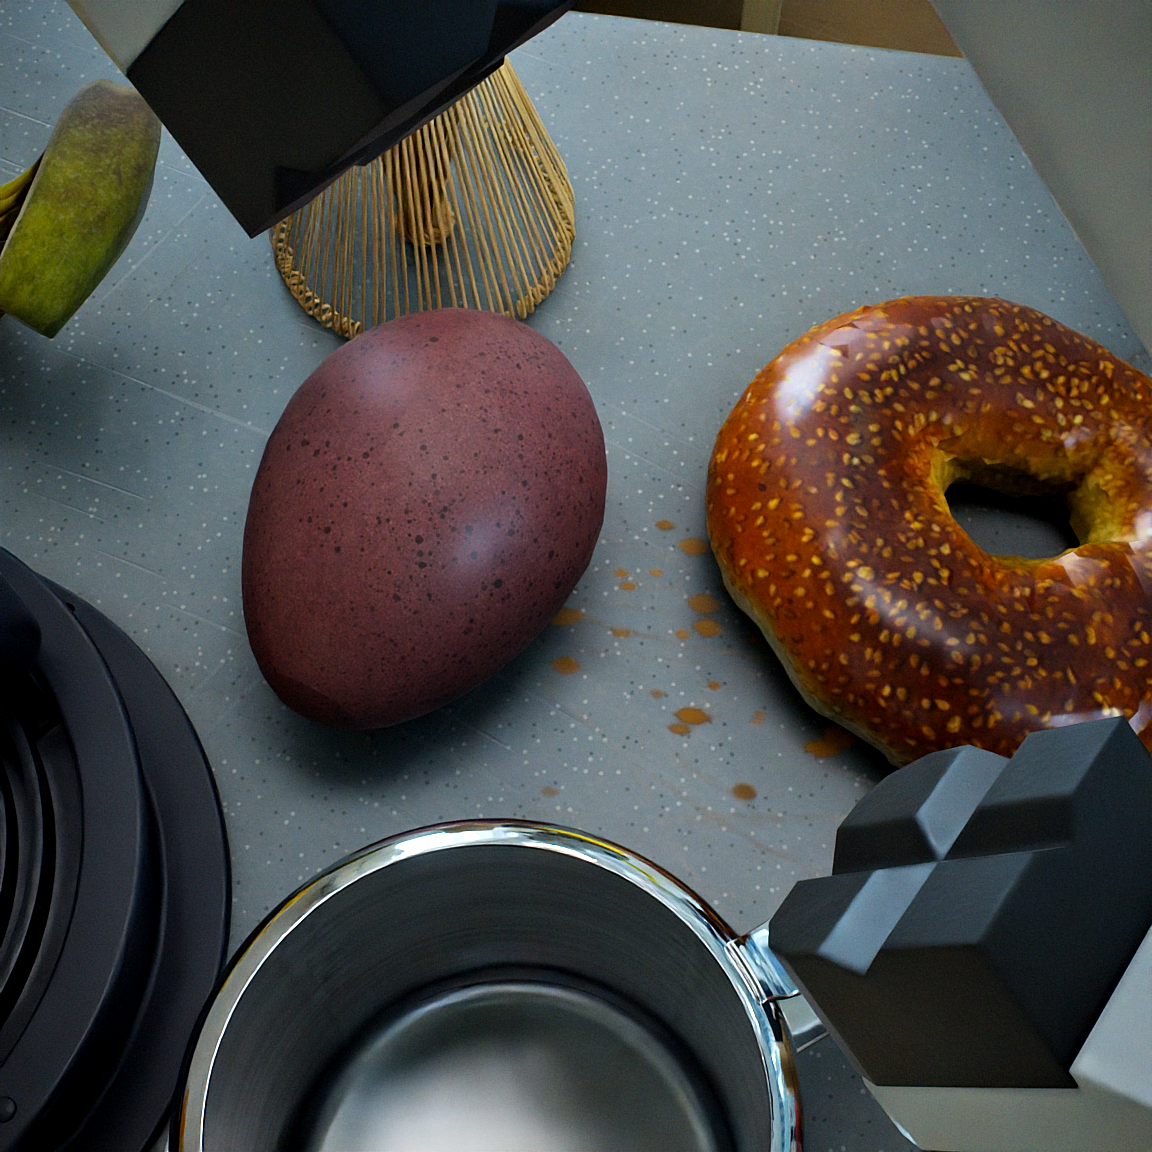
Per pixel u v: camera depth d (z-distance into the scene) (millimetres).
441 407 280
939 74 386
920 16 1579
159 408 348
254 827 312
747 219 369
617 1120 290
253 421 347
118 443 344
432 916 256
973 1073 89
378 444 278
